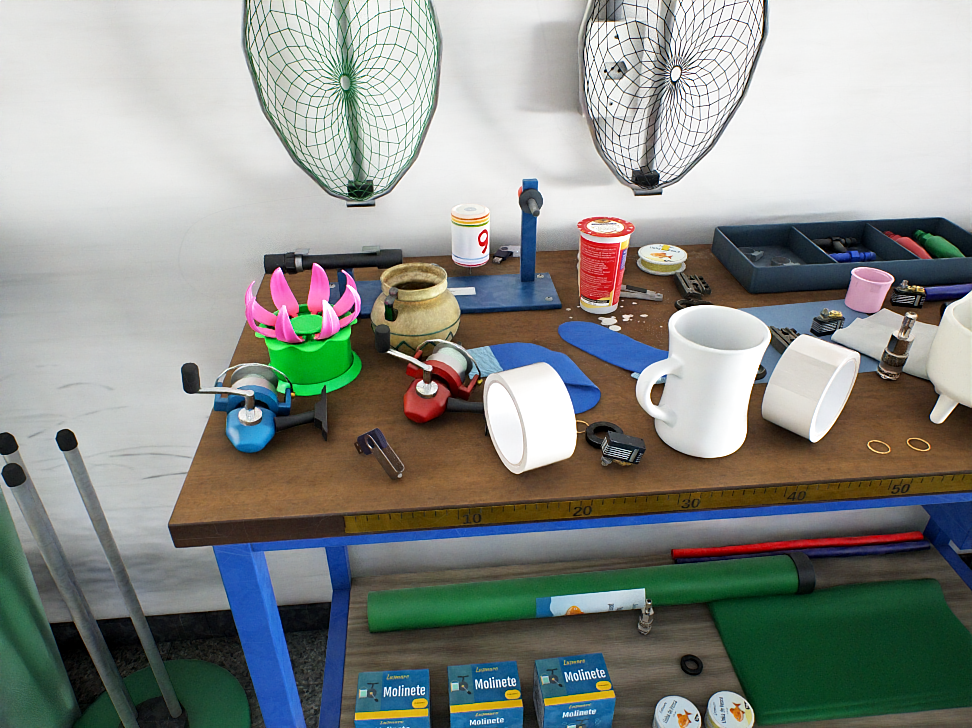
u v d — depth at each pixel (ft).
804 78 3.335
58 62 3.029
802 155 3.534
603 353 2.743
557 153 3.423
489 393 2.211
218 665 4.824
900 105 3.442
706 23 3.169
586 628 4.268
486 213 3.195
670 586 4.269
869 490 2.173
